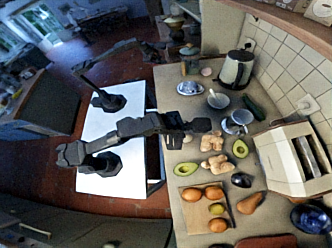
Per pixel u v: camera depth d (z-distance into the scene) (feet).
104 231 2.303
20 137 5.150
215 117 1.884
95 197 4.036
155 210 3.556
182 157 1.678
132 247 1.692
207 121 1.087
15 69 11.418
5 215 2.107
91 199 4.004
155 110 5.035
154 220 3.039
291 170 0.888
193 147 1.722
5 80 3.747
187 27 3.691
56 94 4.909
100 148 1.042
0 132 4.111
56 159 5.158
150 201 3.751
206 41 2.256
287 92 1.453
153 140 4.905
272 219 1.024
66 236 1.839
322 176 0.746
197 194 1.271
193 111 1.997
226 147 1.637
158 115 0.972
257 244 0.862
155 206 3.634
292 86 1.330
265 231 0.964
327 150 0.936
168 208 3.540
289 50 1.157
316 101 1.024
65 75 8.932
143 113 2.803
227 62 1.669
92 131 2.803
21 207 3.046
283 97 1.557
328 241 0.689
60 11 10.668
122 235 2.161
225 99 1.875
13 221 1.922
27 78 4.132
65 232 2.022
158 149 4.694
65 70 9.445
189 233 1.097
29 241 1.416
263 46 1.586
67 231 2.082
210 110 1.956
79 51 11.157
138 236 2.136
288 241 0.796
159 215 3.442
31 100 3.659
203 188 1.380
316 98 1.016
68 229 2.186
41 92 4.122
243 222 1.088
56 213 3.057
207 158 1.612
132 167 2.250
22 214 2.538
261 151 1.371
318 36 0.451
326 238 0.722
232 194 1.310
